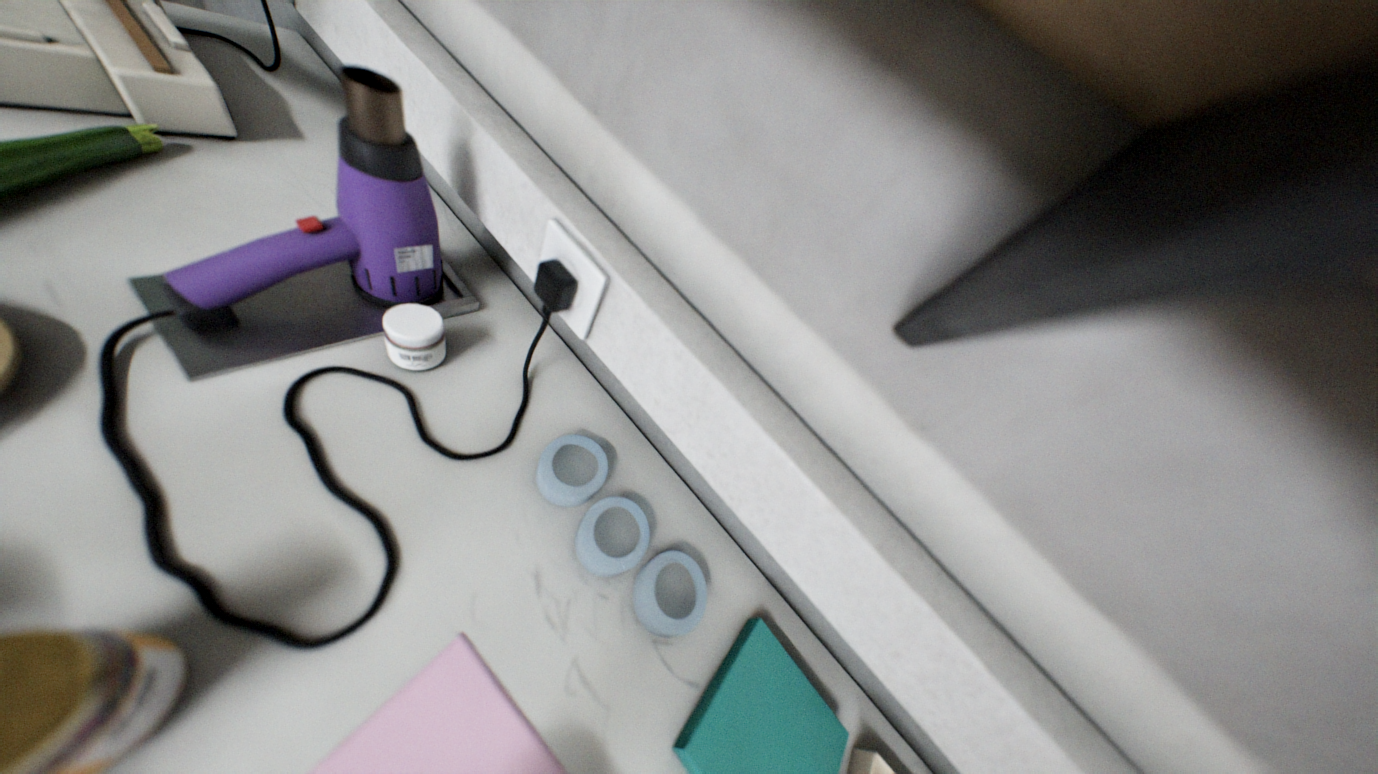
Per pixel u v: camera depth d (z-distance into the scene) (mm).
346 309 380
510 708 269
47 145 315
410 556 293
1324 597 178
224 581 241
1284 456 169
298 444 300
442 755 242
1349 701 187
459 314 442
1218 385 172
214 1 832
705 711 307
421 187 338
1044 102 171
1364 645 177
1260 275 60
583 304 344
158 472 255
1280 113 74
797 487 285
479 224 518
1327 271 53
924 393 252
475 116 353
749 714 320
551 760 264
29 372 254
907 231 221
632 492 416
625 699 304
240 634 232
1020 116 177
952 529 277
